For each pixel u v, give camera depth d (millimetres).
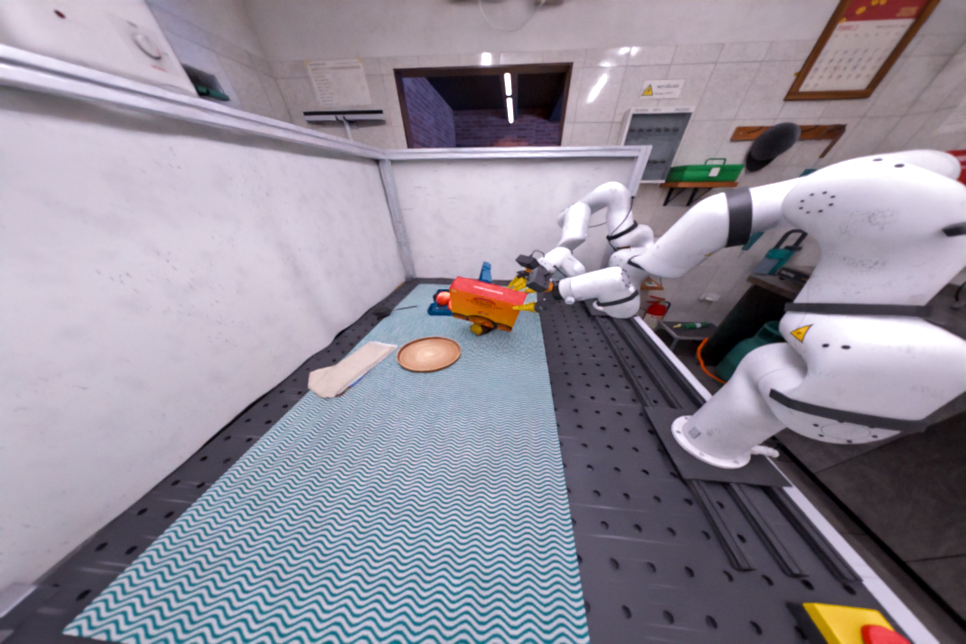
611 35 1172
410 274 1489
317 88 1375
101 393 398
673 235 398
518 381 711
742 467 471
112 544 389
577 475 480
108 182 392
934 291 244
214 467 496
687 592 341
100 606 331
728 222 338
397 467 494
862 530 957
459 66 1277
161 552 380
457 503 437
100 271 393
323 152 814
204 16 1049
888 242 229
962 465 718
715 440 459
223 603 333
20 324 330
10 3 514
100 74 348
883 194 215
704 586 346
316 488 460
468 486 462
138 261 430
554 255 851
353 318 1021
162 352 470
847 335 253
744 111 1307
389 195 1197
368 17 1192
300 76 1348
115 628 314
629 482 468
